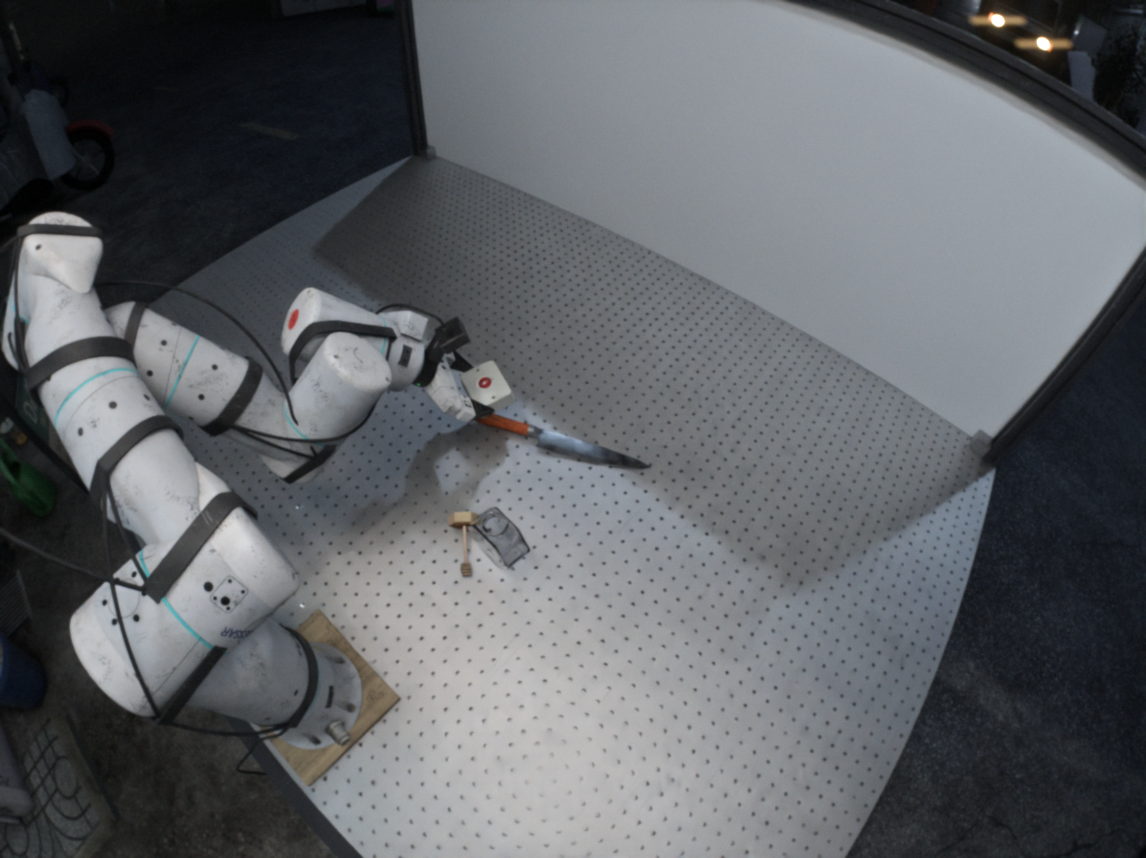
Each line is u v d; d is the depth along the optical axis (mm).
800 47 773
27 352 357
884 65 696
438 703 688
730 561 833
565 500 897
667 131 1077
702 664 732
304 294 662
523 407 1019
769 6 754
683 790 620
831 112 818
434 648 738
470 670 720
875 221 894
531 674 720
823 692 698
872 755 631
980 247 771
